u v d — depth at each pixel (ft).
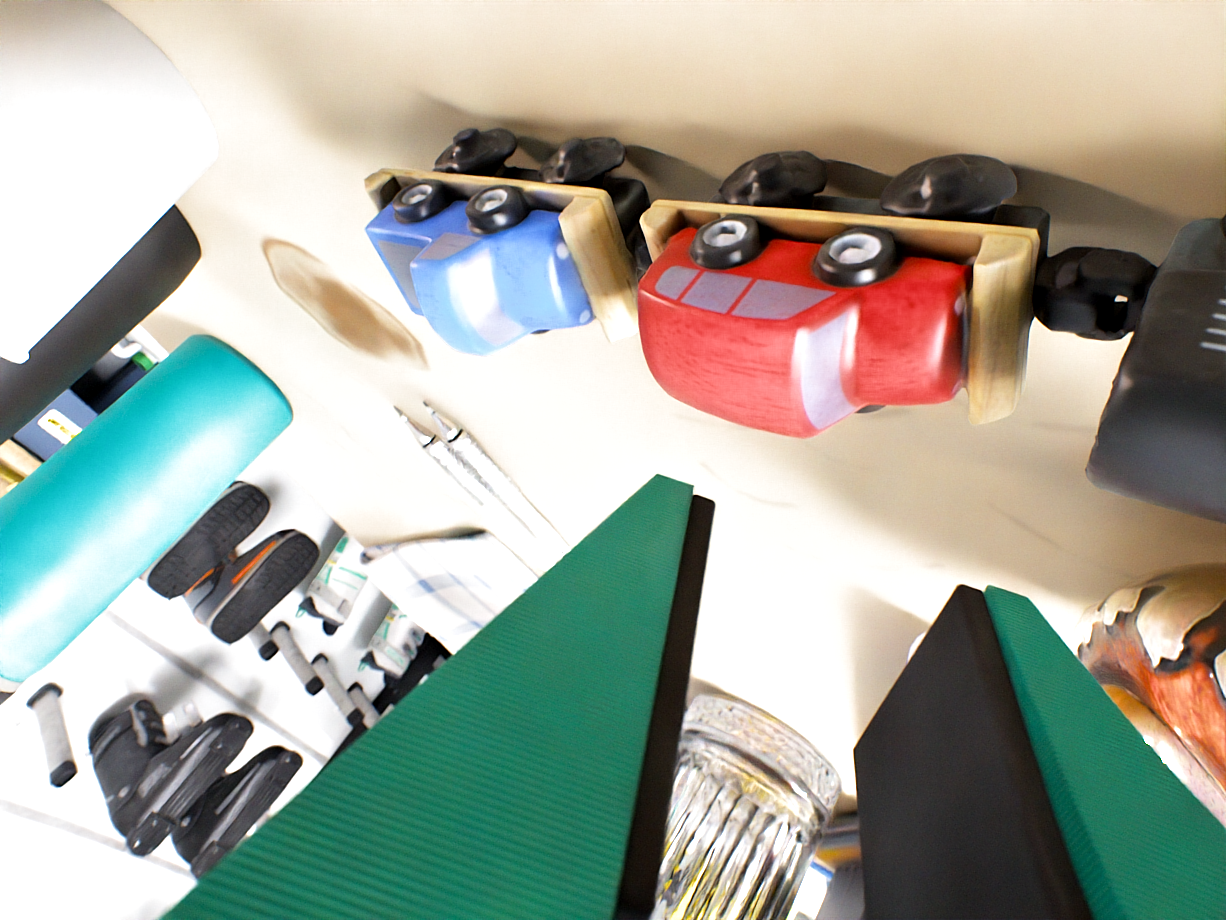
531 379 0.920
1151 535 0.577
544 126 0.602
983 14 0.386
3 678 1.272
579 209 0.496
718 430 0.783
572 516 1.178
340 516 2.091
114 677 6.641
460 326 0.541
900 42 0.416
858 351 0.403
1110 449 0.338
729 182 0.488
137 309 1.114
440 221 0.553
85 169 0.775
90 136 0.776
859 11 0.415
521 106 0.600
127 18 0.816
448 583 1.887
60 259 0.779
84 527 1.304
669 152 0.554
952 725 0.176
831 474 0.735
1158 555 0.589
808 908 2.558
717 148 0.529
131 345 6.087
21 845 6.443
